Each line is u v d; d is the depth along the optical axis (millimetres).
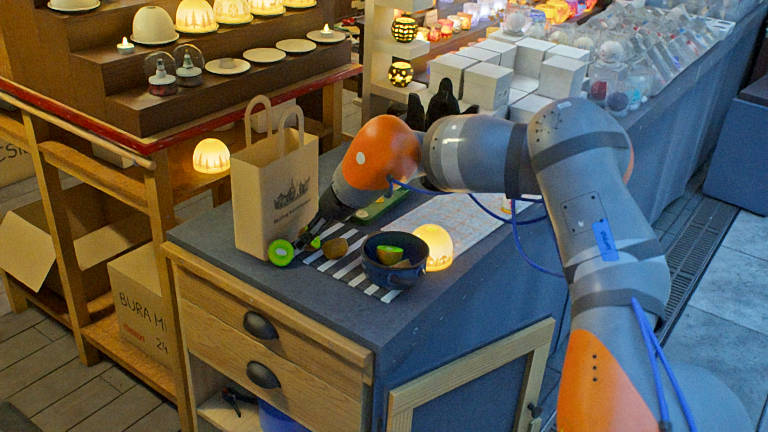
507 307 1834
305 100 2445
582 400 825
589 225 929
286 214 1452
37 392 2277
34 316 2602
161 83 1604
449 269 1452
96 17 1638
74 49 1620
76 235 2677
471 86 2087
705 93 3241
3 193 3376
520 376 1532
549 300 2188
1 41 1788
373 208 1648
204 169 1844
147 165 1586
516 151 1098
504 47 2301
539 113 998
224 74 1766
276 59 1853
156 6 1690
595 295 894
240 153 1394
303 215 1510
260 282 1377
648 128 2484
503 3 2753
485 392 1475
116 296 2166
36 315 2608
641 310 849
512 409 1581
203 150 1833
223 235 1518
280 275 1401
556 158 951
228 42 1848
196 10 1750
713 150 4298
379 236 1416
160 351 2134
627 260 897
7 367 2372
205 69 1797
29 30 1684
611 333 853
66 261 2162
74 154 1904
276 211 1417
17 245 2339
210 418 1760
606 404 808
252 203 1386
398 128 1232
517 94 2215
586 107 974
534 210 1690
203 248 1470
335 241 1421
